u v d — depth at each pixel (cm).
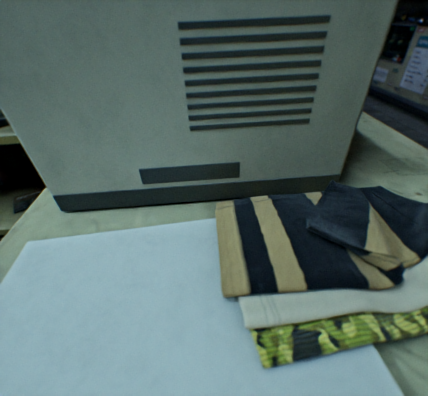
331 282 18.6
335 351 15.9
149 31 20.1
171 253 23.8
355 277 19.0
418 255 21.4
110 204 30.7
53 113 23.5
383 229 25.0
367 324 17.2
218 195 31.2
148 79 22.3
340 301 17.8
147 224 28.9
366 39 21.7
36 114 23.4
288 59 22.2
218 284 20.9
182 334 17.7
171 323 18.4
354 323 17.2
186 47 21.0
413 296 19.1
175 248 24.3
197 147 26.9
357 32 21.3
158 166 28.0
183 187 29.9
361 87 24.3
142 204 31.1
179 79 22.5
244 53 21.5
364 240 21.8
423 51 286.5
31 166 119.5
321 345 16.1
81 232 28.2
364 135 46.5
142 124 24.8
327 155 28.9
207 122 25.2
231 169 28.9
